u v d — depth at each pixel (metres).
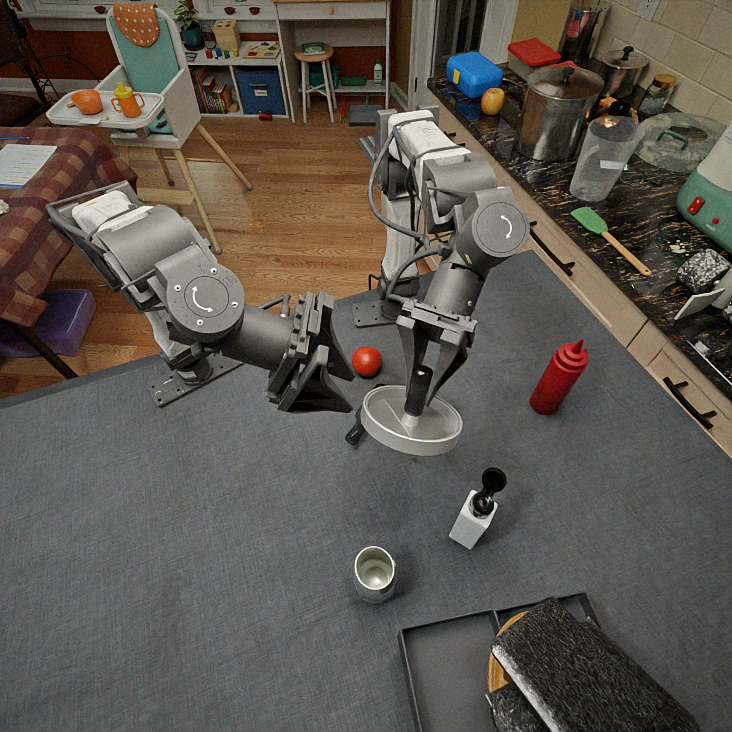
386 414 0.552
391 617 0.683
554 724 0.439
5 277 1.393
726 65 1.275
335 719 0.616
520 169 1.281
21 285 1.463
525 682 0.464
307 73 3.221
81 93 1.917
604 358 0.948
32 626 0.696
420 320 0.463
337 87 3.359
